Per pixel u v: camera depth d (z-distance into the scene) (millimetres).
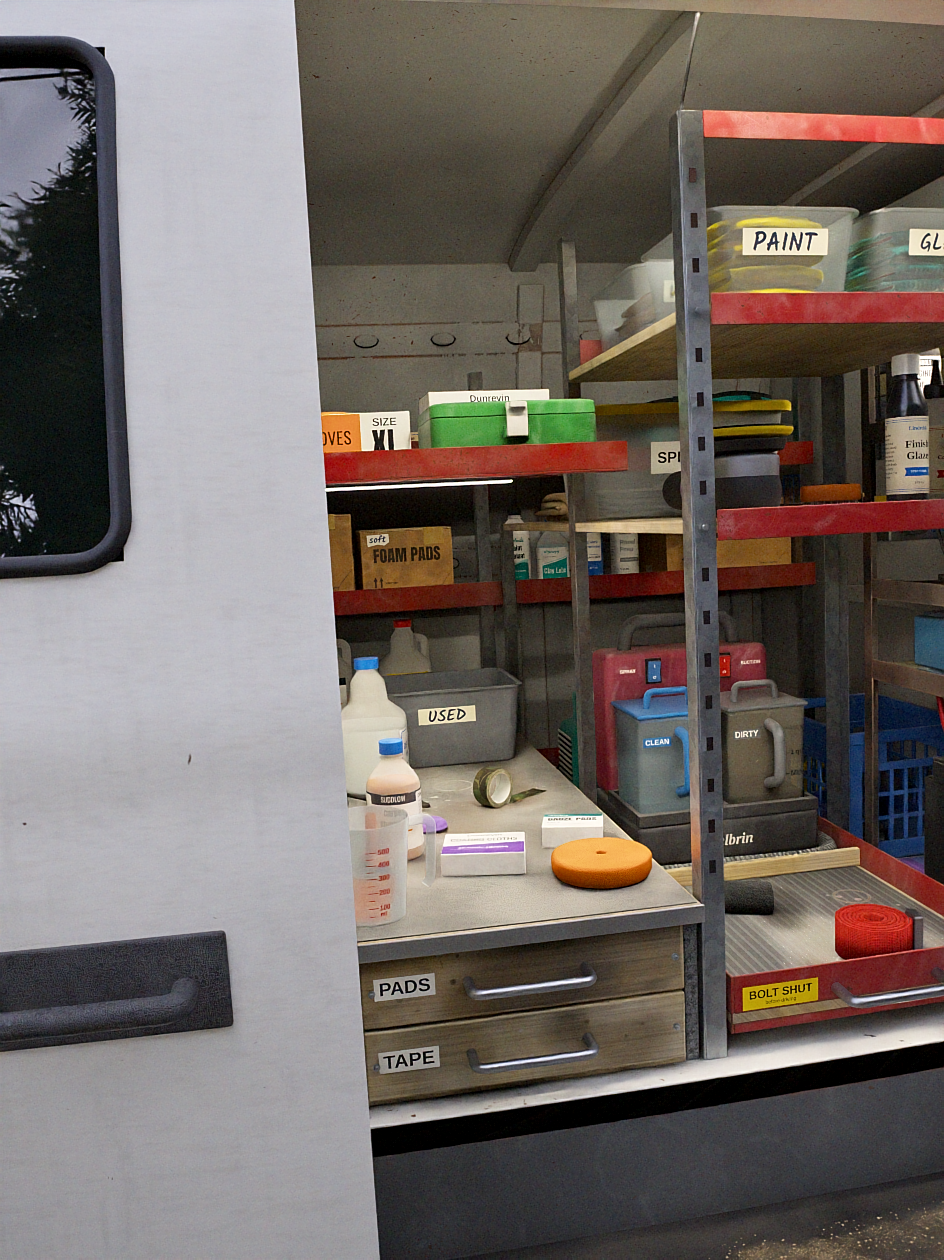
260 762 671
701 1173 1212
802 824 1751
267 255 694
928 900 1519
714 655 1188
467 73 1499
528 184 2029
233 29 715
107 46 698
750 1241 1166
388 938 1147
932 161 1983
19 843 648
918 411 1234
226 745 664
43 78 740
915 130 1169
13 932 649
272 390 685
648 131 1771
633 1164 1196
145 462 668
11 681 649
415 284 2451
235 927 672
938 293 1189
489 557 2316
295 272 696
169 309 680
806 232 1185
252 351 685
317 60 1429
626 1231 1196
